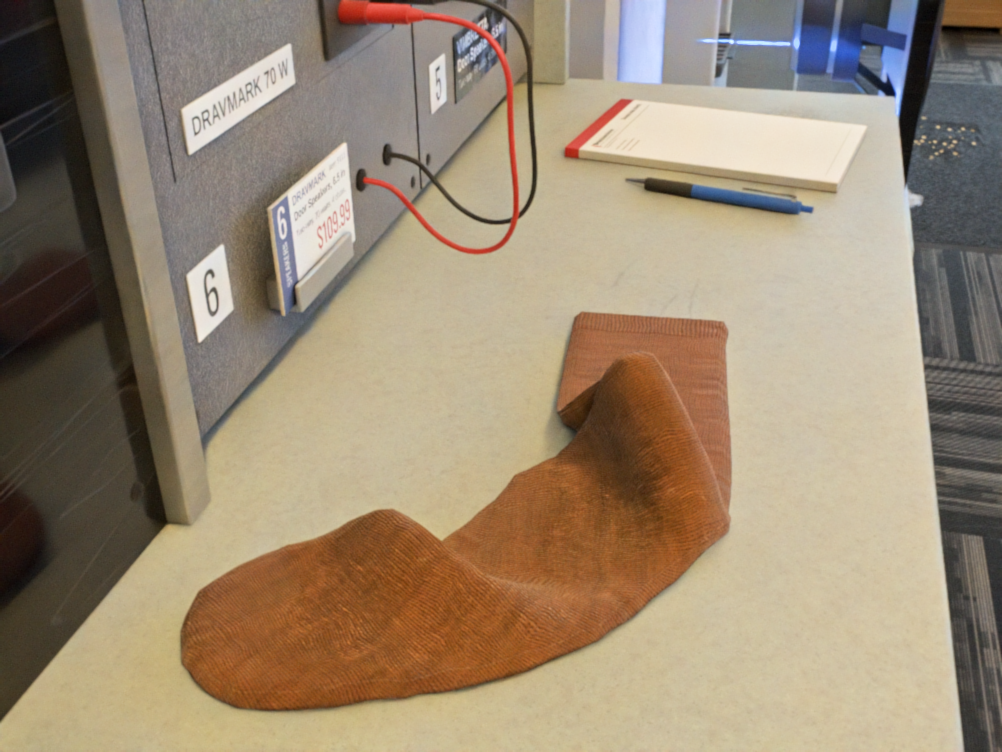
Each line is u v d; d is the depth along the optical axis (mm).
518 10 988
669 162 869
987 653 1649
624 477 495
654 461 479
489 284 707
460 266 730
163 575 473
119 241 430
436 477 530
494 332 652
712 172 858
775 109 999
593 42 2112
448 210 812
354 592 446
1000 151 3449
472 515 505
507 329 655
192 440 491
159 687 419
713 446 533
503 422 570
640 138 914
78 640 441
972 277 2717
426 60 766
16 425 393
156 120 454
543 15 1046
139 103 441
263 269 564
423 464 539
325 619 437
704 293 690
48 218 396
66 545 430
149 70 445
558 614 430
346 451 550
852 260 727
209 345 519
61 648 435
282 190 574
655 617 446
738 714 403
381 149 704
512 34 978
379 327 660
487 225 787
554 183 854
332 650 422
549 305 680
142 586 468
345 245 616
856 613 446
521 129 965
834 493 514
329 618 437
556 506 495
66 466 424
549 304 681
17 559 402
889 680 415
